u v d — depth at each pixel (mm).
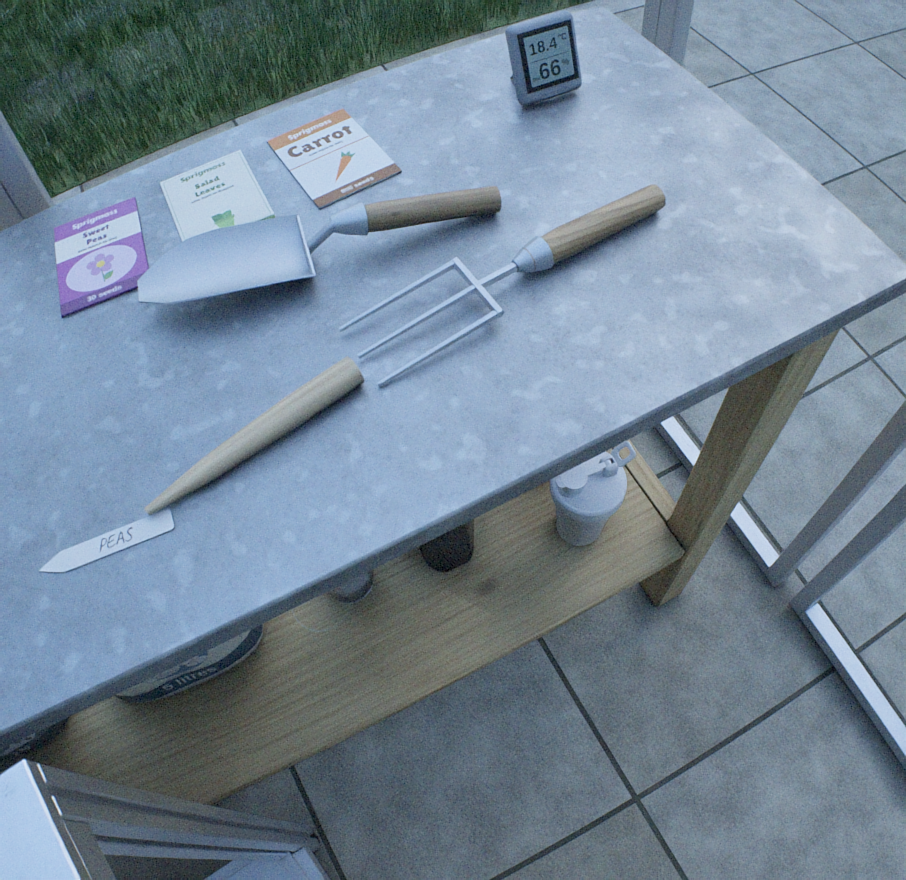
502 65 715
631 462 1110
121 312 580
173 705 965
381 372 536
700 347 534
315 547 473
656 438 1414
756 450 804
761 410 727
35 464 514
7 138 616
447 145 655
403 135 665
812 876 1025
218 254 583
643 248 583
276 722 950
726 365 525
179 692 973
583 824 1092
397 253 592
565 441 502
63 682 435
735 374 529
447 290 570
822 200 605
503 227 601
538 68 649
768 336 536
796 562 1158
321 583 467
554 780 1127
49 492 502
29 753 929
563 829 1090
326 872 1073
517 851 1078
